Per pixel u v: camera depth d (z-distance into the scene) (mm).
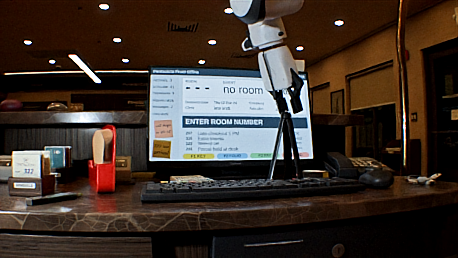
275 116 1008
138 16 4393
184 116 946
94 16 4247
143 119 991
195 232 524
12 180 563
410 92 4190
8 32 4411
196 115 955
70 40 5197
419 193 609
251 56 6742
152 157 907
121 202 561
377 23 4590
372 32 4940
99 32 4936
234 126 974
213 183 668
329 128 1259
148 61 7024
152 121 924
